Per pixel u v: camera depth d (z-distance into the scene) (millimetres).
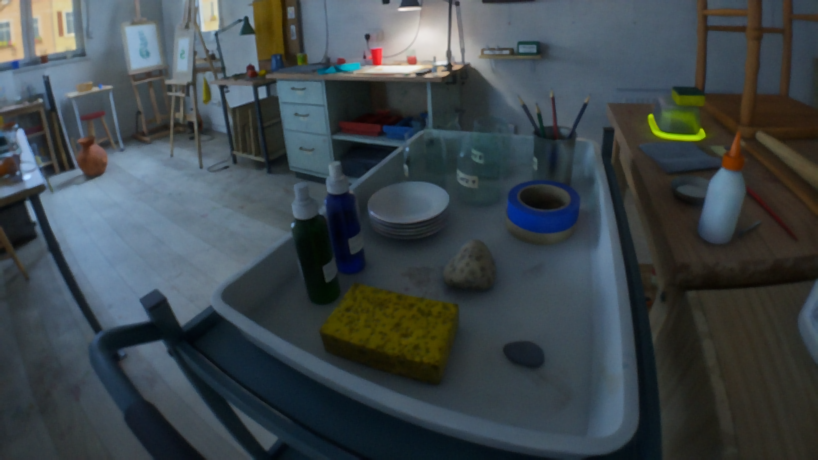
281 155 2586
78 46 2796
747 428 99
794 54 1351
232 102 3356
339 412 190
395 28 2407
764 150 522
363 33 2521
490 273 318
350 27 2559
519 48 1948
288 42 2767
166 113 3865
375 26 2469
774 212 332
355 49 2576
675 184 464
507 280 334
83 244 1307
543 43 2019
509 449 149
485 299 309
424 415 153
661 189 475
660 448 115
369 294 288
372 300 280
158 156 2767
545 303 292
